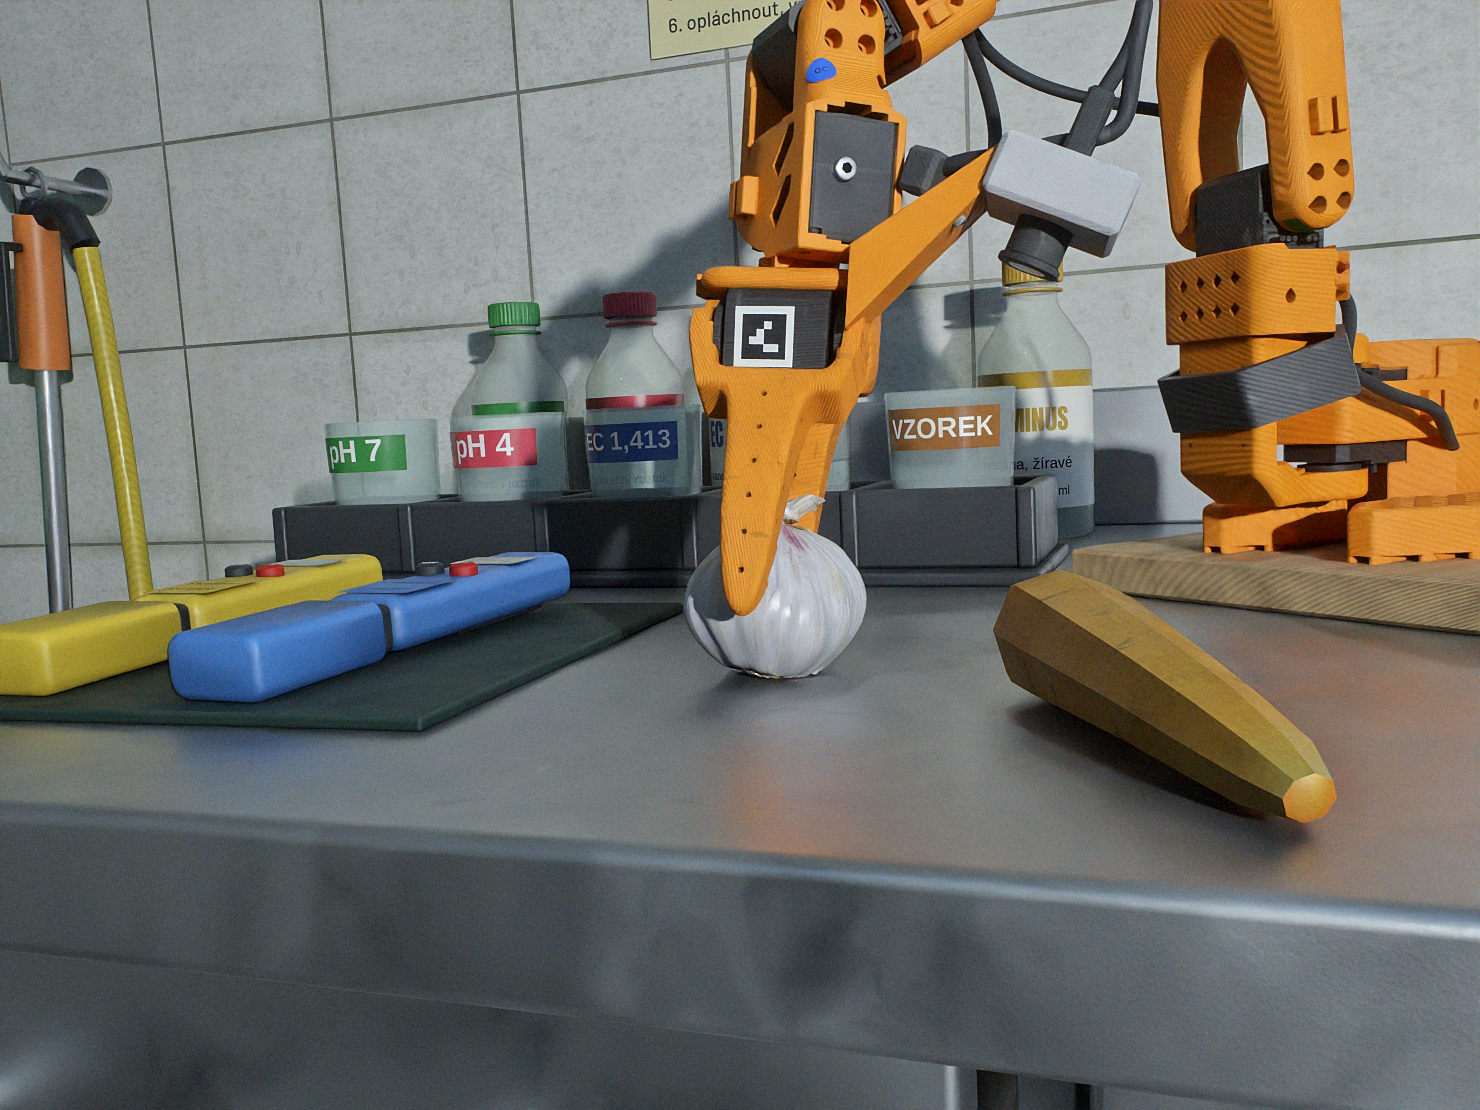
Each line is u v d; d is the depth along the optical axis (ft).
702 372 1.151
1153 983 0.646
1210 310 1.406
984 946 0.674
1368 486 1.580
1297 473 1.413
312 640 1.183
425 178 2.954
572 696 1.160
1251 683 1.077
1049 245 1.095
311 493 3.166
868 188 1.141
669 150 2.745
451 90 2.904
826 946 0.704
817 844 0.728
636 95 2.756
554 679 1.243
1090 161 1.050
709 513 1.896
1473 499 1.419
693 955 0.733
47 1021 1.043
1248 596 1.431
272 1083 0.971
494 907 0.776
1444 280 2.286
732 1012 0.729
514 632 1.460
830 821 0.768
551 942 0.765
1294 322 1.346
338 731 1.071
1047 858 0.688
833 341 1.146
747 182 1.213
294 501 3.186
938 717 1.012
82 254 3.064
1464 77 2.241
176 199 3.197
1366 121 2.298
